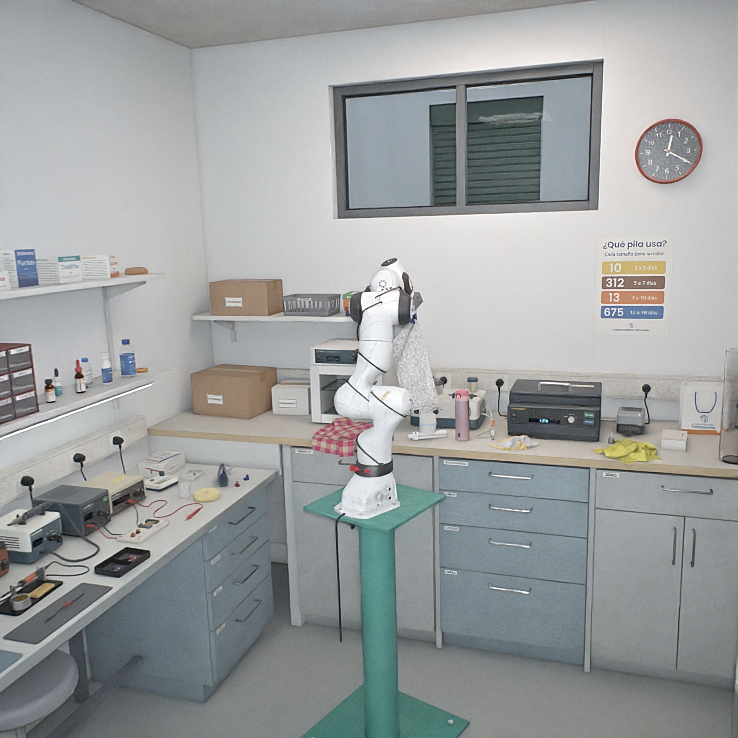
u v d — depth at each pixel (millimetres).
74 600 2018
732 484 2555
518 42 3036
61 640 1873
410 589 3035
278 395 3419
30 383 2353
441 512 2923
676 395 3065
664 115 2920
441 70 3154
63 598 2038
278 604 3471
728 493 2565
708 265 2977
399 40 3184
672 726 2570
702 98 2867
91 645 2888
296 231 3511
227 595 2777
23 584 2053
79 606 1992
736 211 2907
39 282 2505
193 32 3208
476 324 3325
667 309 3056
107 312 2965
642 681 2821
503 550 2872
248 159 3515
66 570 2215
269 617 3137
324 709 2709
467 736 2546
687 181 2940
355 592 3122
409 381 3013
